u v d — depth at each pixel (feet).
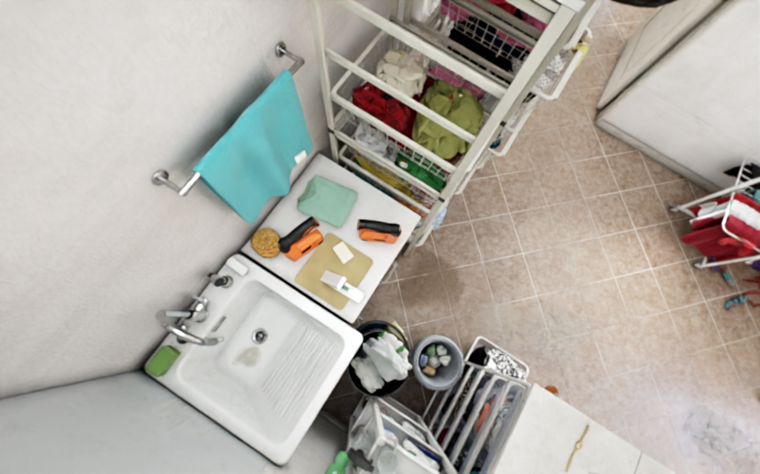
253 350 4.871
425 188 4.075
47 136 1.706
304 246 4.274
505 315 7.363
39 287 2.144
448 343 6.136
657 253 8.086
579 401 7.046
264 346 4.898
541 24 3.359
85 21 1.577
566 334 7.381
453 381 5.962
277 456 3.740
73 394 2.823
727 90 6.634
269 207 4.486
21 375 2.411
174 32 1.986
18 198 1.748
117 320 3.014
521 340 7.257
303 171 4.770
